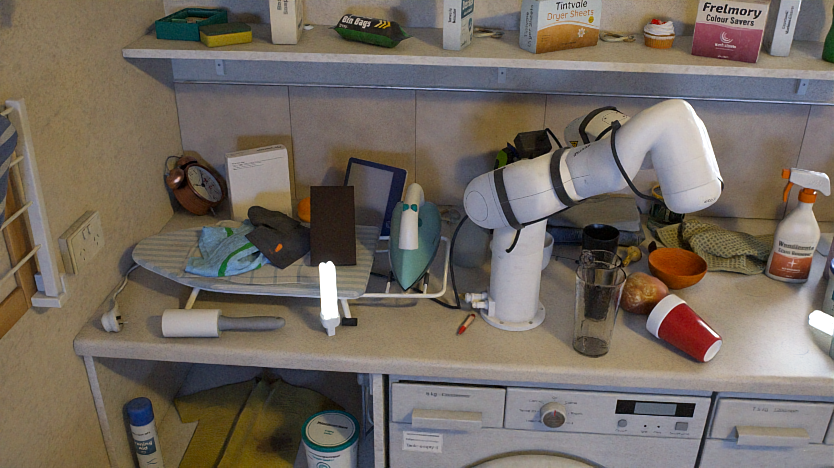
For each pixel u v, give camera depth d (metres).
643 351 1.398
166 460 1.693
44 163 1.294
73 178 1.393
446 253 1.565
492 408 1.446
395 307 1.521
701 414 1.416
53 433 1.358
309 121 1.855
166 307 1.512
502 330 1.454
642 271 1.653
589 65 1.497
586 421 1.443
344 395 1.898
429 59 1.517
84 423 1.471
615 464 1.493
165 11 1.765
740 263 1.647
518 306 1.444
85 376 1.469
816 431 1.414
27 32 1.223
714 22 1.500
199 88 1.836
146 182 1.713
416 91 1.800
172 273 1.470
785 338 1.436
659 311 1.390
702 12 1.503
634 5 1.679
